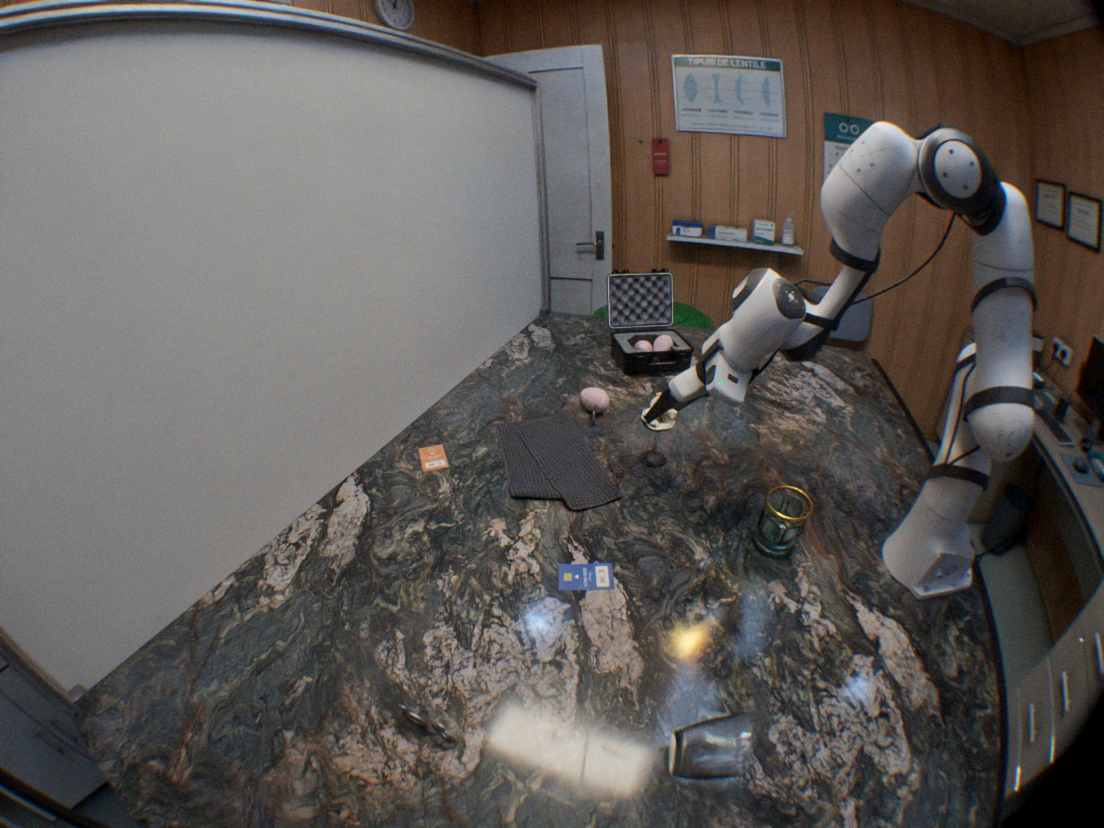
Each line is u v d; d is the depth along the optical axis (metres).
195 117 0.495
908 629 0.354
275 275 0.686
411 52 0.868
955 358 1.553
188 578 0.568
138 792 0.243
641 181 2.285
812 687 0.353
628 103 2.131
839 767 0.229
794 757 0.274
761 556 0.588
